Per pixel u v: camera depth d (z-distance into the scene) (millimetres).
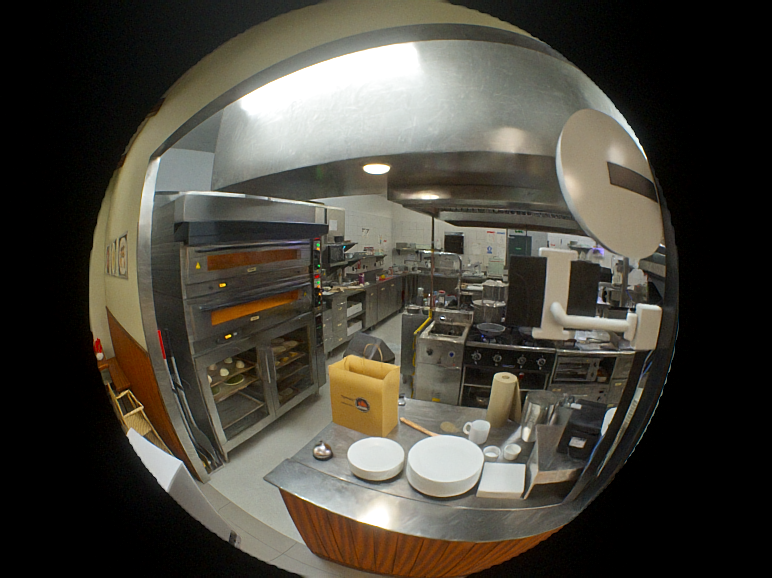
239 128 1321
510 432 1126
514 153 871
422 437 1156
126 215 1243
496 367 2326
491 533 557
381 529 719
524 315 649
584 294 580
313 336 2875
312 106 1128
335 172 1336
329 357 4298
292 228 2310
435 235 7569
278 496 1559
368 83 1012
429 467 854
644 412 383
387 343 4950
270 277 2275
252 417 2270
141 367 1369
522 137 841
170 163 2050
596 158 468
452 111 918
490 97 849
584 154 481
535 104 785
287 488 795
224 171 1400
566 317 569
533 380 2458
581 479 545
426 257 7229
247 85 710
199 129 1813
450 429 1203
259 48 626
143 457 617
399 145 1019
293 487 806
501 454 982
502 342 2448
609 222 488
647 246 441
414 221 7719
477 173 1256
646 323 451
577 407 751
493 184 1468
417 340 2596
